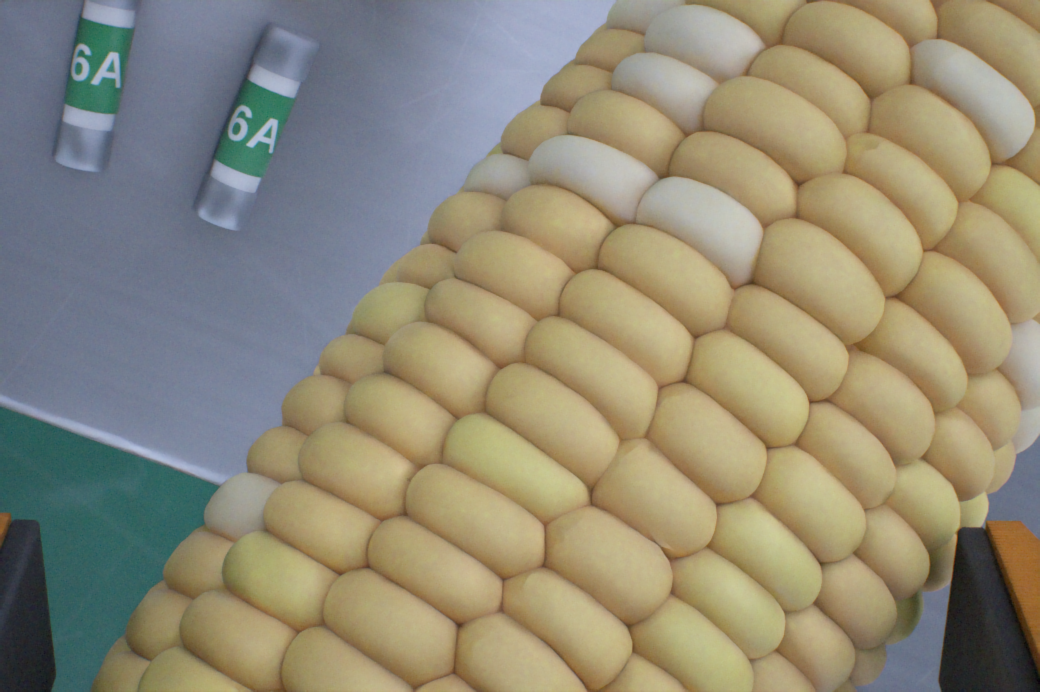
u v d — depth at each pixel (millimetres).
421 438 141
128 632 147
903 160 143
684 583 139
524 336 143
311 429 148
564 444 137
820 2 148
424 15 395
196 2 390
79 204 397
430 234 155
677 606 138
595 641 135
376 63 396
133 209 398
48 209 397
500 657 134
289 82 386
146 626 145
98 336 404
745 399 139
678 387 141
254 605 139
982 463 149
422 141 401
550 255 145
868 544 145
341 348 150
